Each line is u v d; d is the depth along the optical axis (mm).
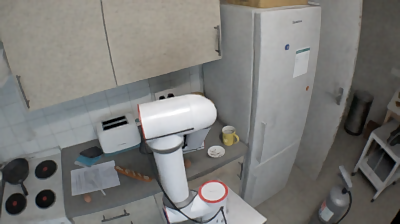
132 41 1009
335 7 1301
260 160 1267
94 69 970
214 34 1193
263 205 1710
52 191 990
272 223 1508
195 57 1190
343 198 1004
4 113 1068
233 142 1289
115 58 1000
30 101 864
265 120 1199
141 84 1461
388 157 1412
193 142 873
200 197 762
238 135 1370
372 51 2046
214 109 664
